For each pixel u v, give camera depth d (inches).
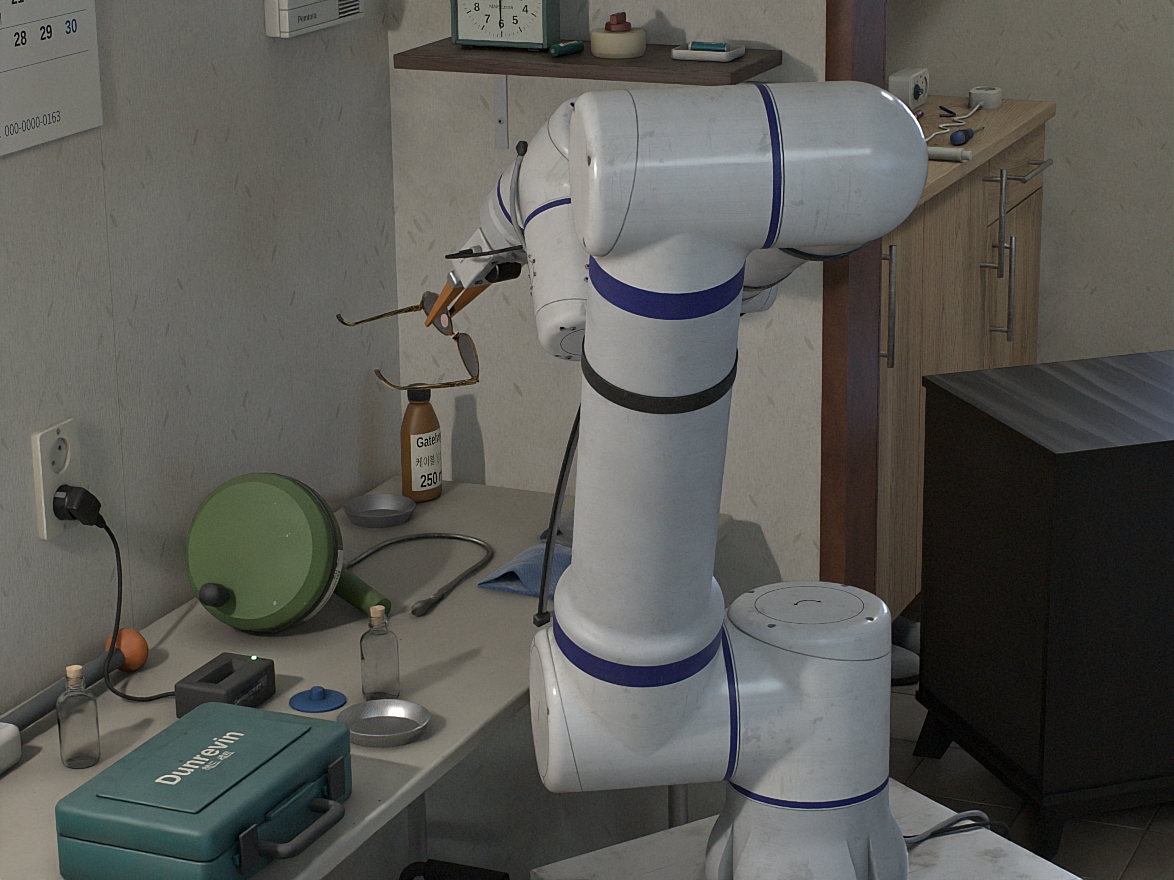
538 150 108.50
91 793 95.50
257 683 110.39
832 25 127.23
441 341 140.73
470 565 127.14
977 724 166.27
